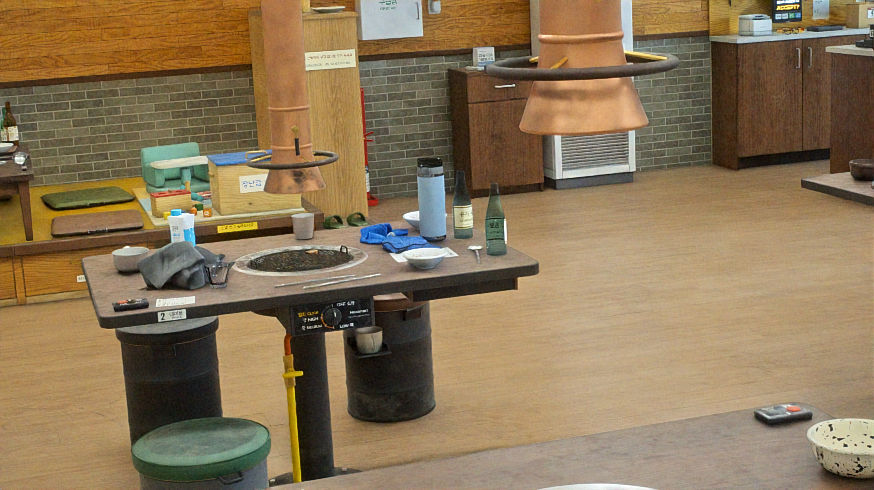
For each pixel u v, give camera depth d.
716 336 5.557
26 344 5.974
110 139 8.481
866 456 2.159
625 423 4.611
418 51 8.973
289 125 3.870
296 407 4.055
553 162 9.017
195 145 7.923
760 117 9.402
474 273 3.749
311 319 3.639
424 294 3.932
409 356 4.716
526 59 1.994
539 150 8.942
